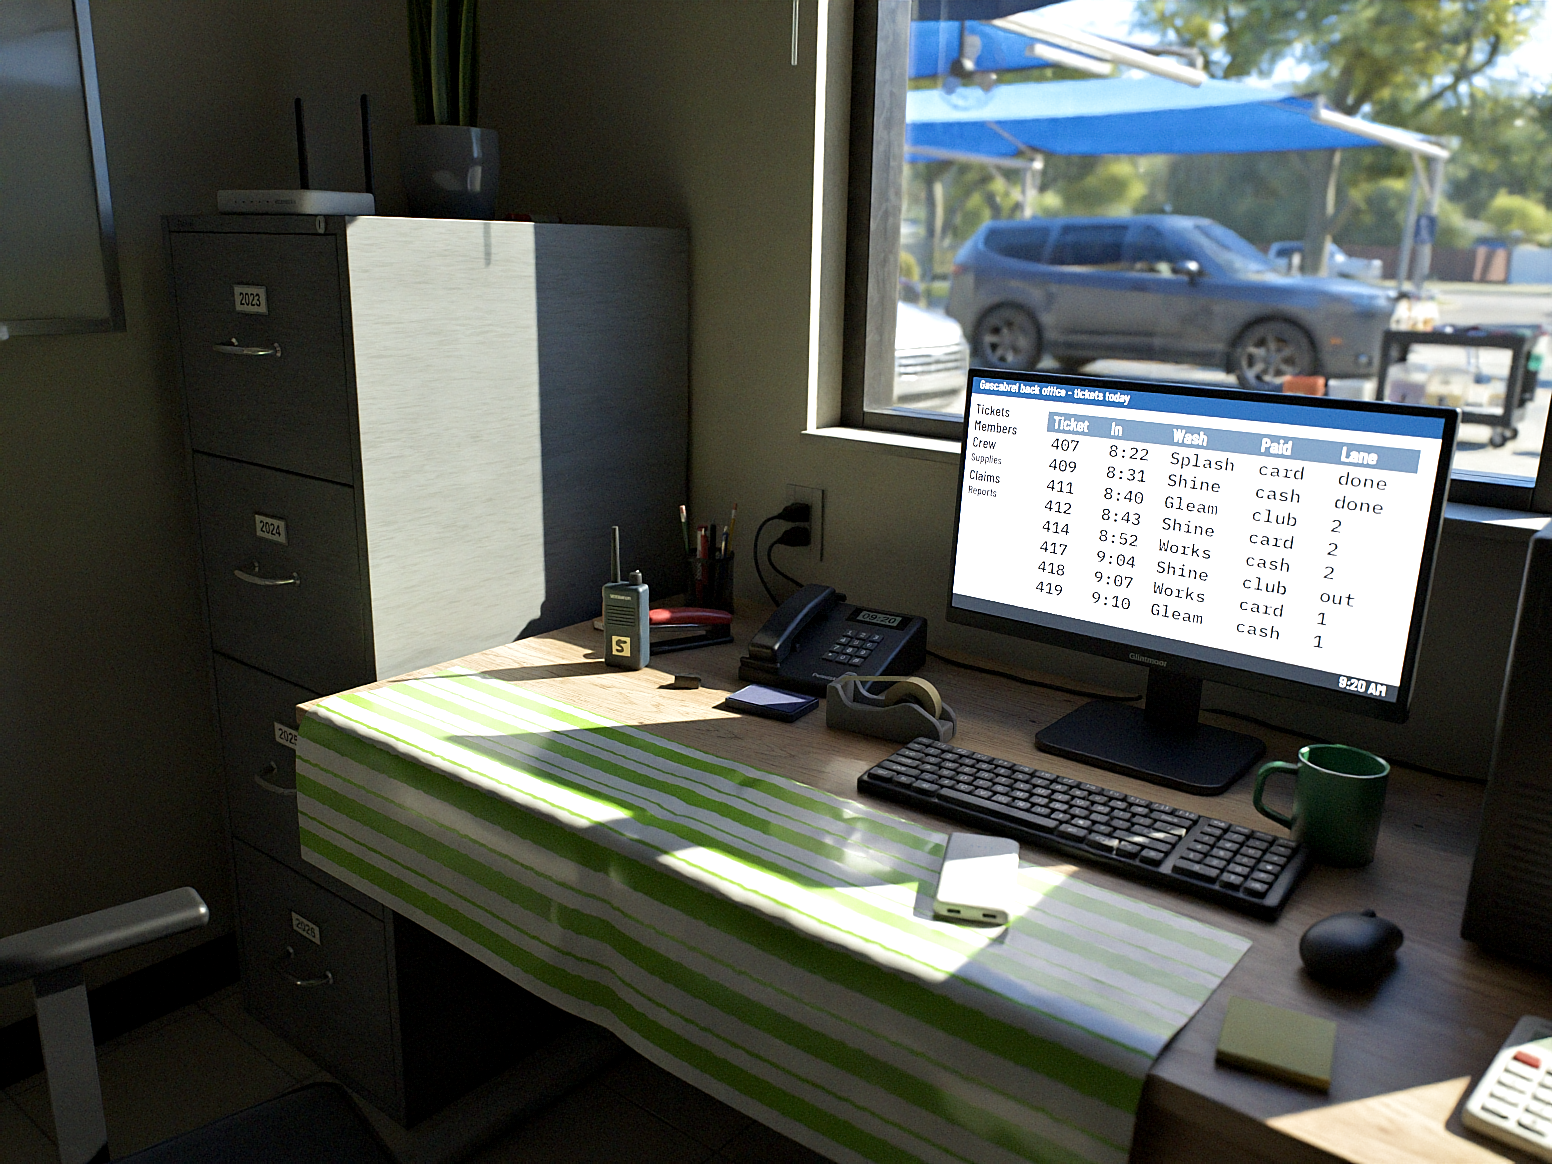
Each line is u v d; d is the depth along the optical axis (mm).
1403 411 1216
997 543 1510
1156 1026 925
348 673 1717
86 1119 1184
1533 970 1021
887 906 1093
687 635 1854
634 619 1674
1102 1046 907
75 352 1833
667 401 2023
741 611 1983
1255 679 1337
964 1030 959
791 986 1057
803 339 1914
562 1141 1848
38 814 1908
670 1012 1156
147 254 1888
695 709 1558
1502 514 1400
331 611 1714
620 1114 1908
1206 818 1240
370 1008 1860
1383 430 1228
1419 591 1226
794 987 1055
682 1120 1898
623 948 1192
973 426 1511
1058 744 1439
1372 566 1250
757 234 1931
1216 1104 854
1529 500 1422
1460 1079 882
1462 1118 838
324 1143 1173
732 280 1979
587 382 1879
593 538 1947
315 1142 1174
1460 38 30317
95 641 1929
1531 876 1000
